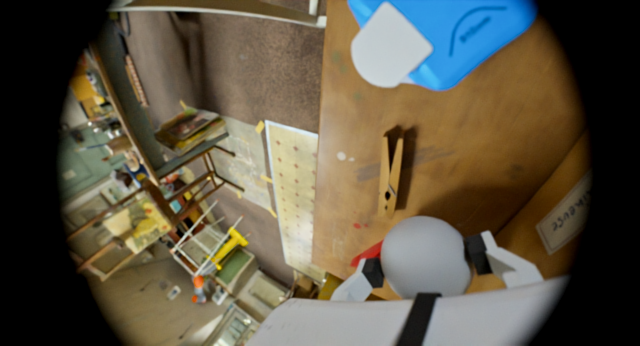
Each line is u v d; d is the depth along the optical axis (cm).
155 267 312.1
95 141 191.8
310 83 100.1
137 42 160.5
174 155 273.2
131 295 227.4
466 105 8.7
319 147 15.0
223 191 243.0
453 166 10.7
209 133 144.0
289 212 186.4
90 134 183.7
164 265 330.5
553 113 6.6
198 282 250.2
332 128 13.4
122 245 109.0
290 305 11.6
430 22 5.4
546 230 6.9
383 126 11.6
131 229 118.7
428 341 5.3
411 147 11.4
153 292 256.8
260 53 103.3
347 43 9.8
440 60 6.0
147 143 101.2
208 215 356.9
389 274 10.6
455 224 12.8
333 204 18.0
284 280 352.3
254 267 360.3
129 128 85.3
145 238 131.2
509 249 9.1
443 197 12.1
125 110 83.6
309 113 111.4
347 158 14.2
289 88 108.0
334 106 12.4
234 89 129.5
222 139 158.1
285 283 357.2
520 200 9.5
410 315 6.4
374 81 7.5
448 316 5.6
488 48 5.1
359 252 20.6
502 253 7.1
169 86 172.1
